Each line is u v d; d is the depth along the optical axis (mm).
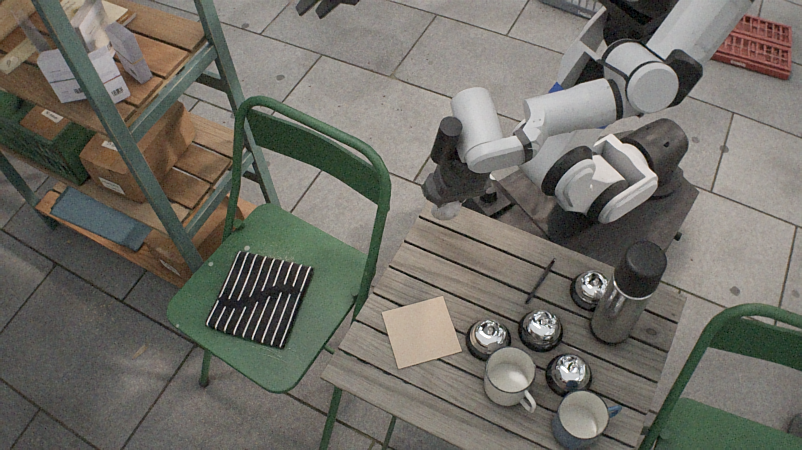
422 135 2291
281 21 2675
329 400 1797
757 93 2318
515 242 1339
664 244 1804
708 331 1084
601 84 974
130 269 2066
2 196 2268
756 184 2097
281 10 2715
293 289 1461
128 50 1219
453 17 2622
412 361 1211
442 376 1194
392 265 1327
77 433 1777
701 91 2336
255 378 1365
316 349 1394
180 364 1879
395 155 2250
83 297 2019
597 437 1055
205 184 1597
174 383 1848
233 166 1480
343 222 2114
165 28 1380
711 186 2106
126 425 1785
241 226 1562
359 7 2692
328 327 1420
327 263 1507
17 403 1833
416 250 1343
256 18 2697
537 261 1312
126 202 1582
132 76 1304
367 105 2385
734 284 1905
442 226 1377
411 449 1710
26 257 2115
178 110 1578
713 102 2304
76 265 2086
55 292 2035
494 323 1197
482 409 1156
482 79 2423
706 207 2060
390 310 1271
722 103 2299
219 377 1851
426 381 1191
